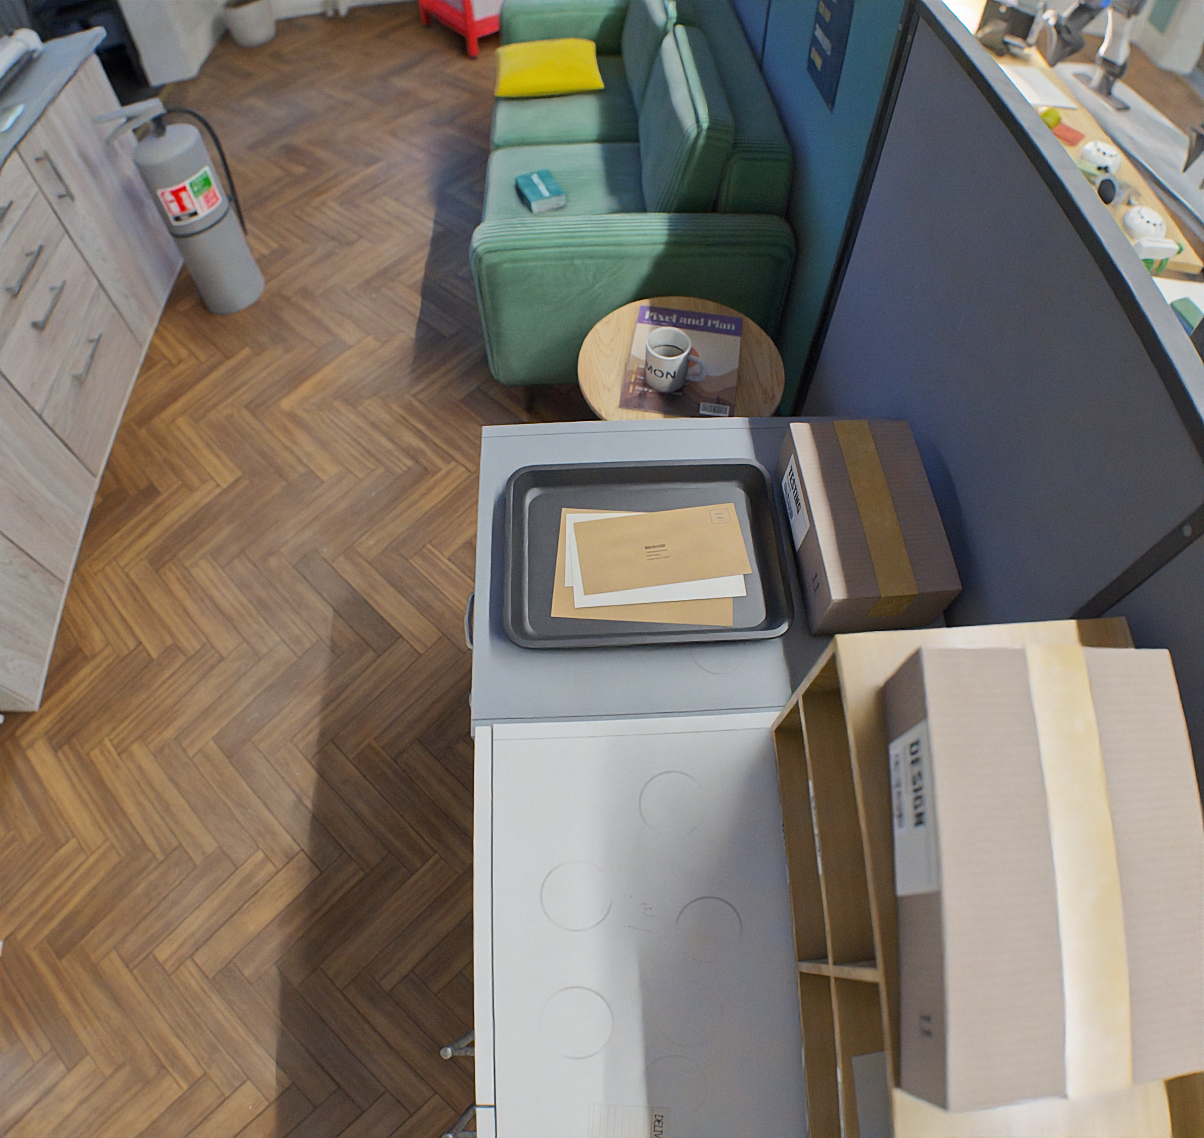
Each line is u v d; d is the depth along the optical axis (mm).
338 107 2836
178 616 1760
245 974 1384
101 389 1887
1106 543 627
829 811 636
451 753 1605
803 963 664
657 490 1050
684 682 928
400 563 1816
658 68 1605
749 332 1474
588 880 739
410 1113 1267
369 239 2384
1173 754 444
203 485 1938
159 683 1679
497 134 1974
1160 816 425
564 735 809
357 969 1396
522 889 736
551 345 1727
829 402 1450
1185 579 520
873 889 490
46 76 1469
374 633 1734
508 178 1841
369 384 2080
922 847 450
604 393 1404
